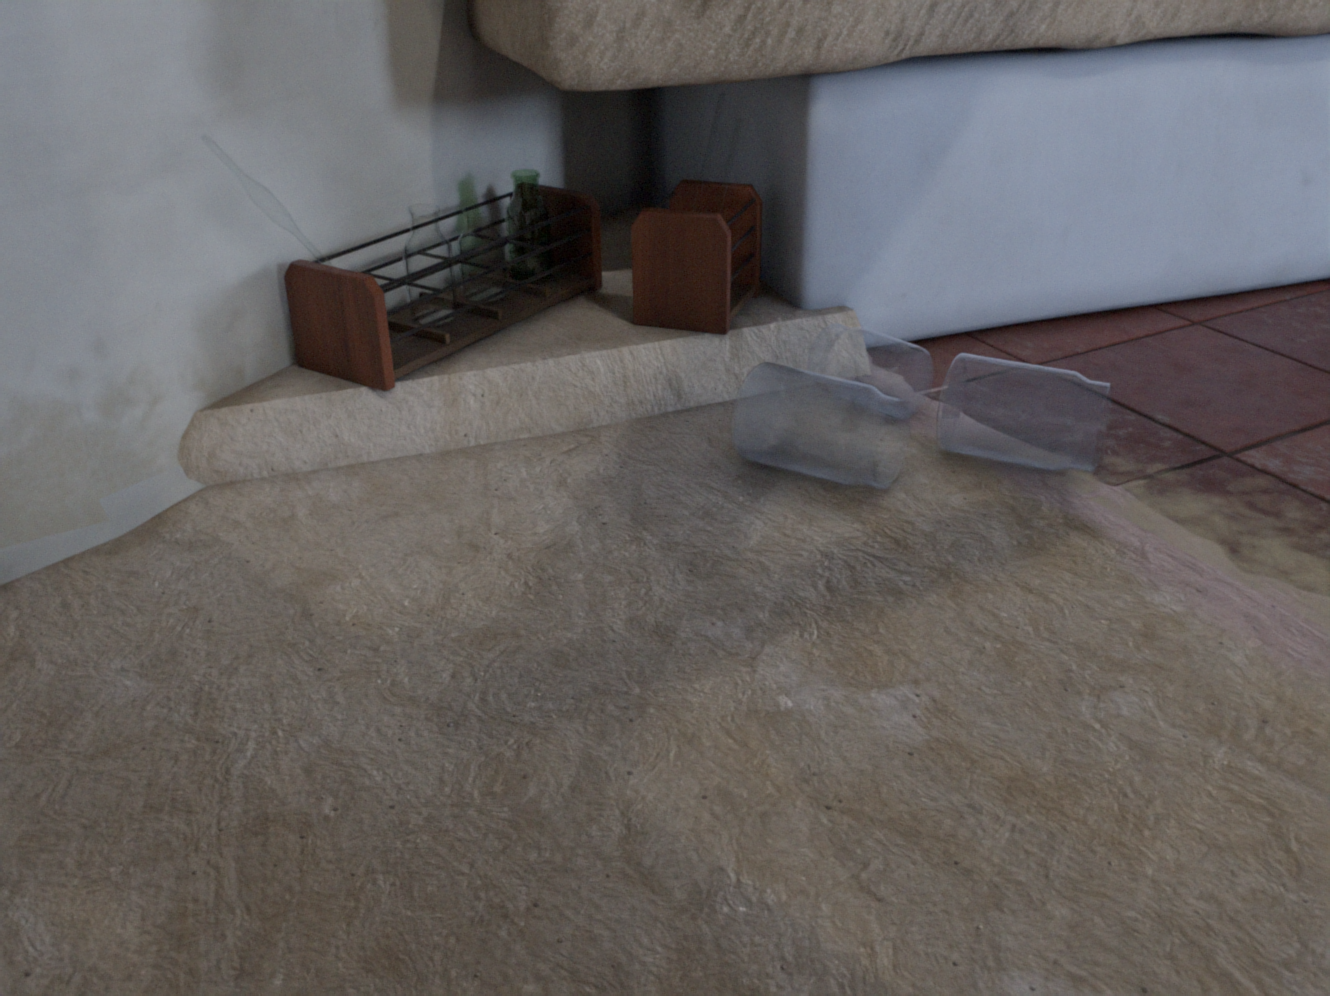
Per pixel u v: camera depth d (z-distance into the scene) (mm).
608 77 1114
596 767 785
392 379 1159
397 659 889
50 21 919
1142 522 1049
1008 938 662
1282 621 920
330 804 758
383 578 984
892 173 1301
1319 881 695
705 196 1338
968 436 1198
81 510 1036
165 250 1055
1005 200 1365
